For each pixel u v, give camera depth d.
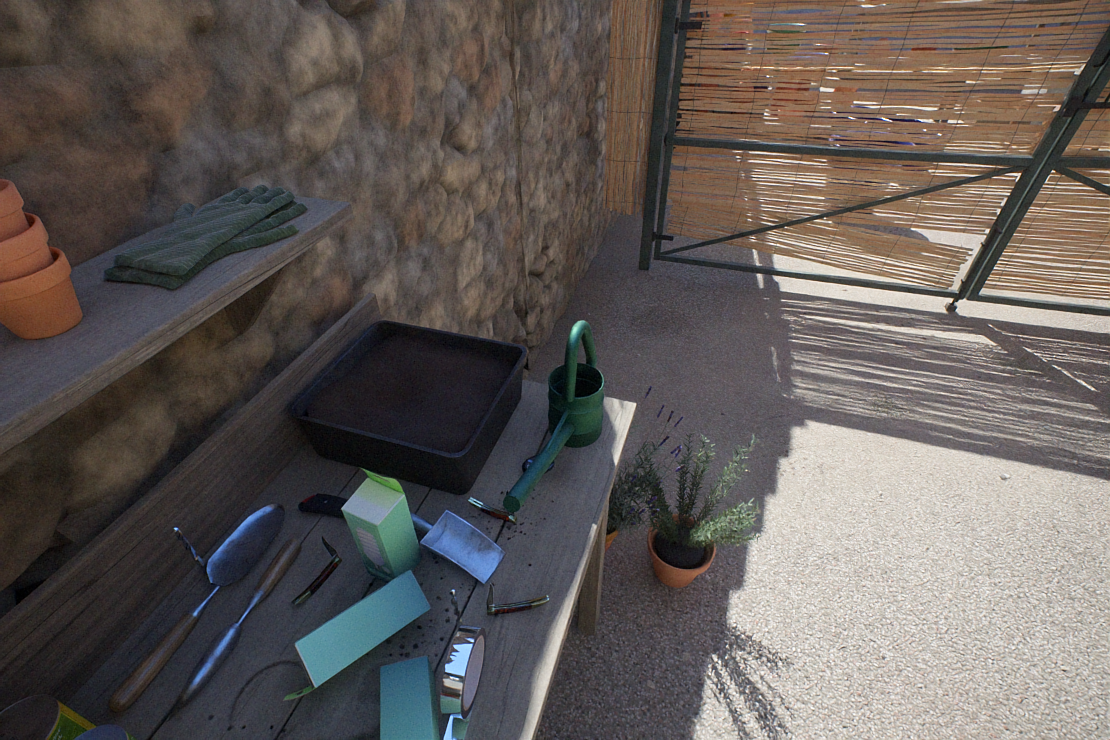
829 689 1.482
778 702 1.460
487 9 1.523
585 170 2.861
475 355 1.112
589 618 1.549
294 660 0.744
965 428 2.206
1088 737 1.403
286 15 0.897
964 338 2.666
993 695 1.469
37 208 0.630
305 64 0.950
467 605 0.796
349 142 1.112
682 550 1.650
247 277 0.651
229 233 0.681
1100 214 2.445
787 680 1.501
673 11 2.457
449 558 0.819
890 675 1.507
